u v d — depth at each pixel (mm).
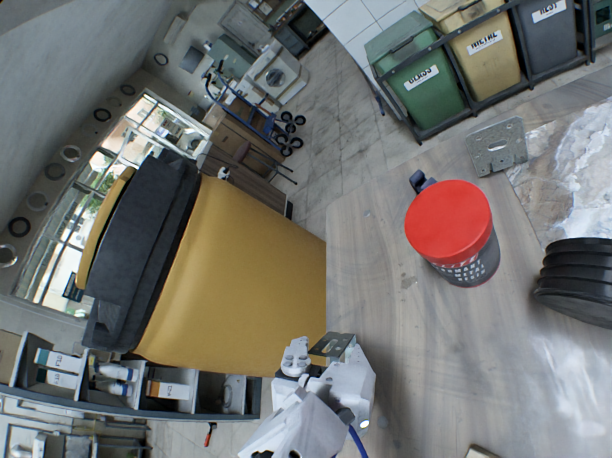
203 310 806
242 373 1145
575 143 205
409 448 224
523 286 212
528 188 234
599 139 185
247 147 2072
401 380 262
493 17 791
